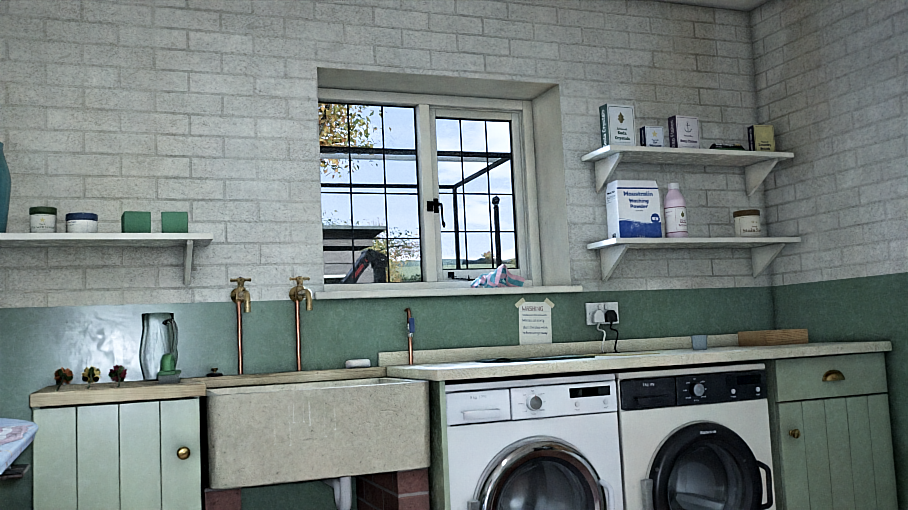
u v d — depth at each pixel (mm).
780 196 3770
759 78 3884
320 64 3182
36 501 2185
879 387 3228
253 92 3081
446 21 3385
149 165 2928
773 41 3799
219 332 2954
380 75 3314
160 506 2289
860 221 3367
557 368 2714
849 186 3416
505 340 3336
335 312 3107
